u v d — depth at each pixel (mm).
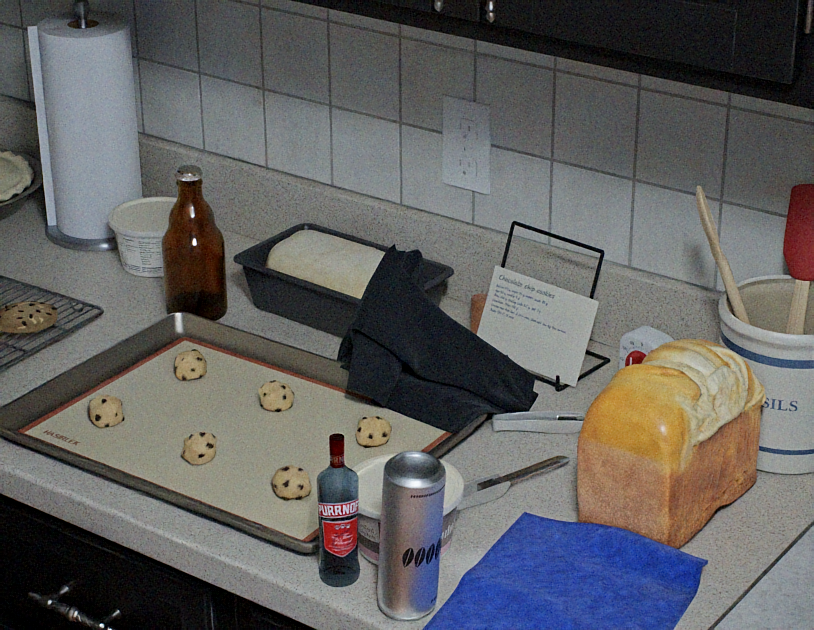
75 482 1982
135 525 1916
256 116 2486
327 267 2270
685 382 1828
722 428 1862
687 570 1796
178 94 2557
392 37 2302
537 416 2078
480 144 2274
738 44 1658
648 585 1794
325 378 2175
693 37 1683
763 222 2086
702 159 2103
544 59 2180
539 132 2222
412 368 2113
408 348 2109
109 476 1978
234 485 1964
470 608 1764
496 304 2222
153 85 2580
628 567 1821
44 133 2509
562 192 2233
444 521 1813
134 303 2370
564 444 2044
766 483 1970
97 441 2049
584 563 1826
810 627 1744
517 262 2289
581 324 2147
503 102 2237
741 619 1755
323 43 2371
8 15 2702
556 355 2166
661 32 1700
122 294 2394
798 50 1637
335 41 2358
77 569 2025
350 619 1772
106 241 2518
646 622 1743
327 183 2455
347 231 2439
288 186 2472
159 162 2602
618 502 1846
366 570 1829
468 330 2139
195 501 1898
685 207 2139
